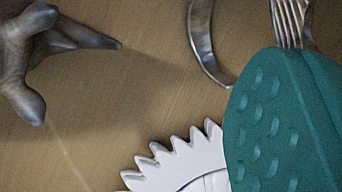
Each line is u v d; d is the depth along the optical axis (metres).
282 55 0.064
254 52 0.200
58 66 0.179
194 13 0.184
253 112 0.066
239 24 0.194
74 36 0.150
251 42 0.198
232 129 0.072
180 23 0.187
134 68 0.187
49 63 0.178
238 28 0.195
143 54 0.187
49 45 0.143
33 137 0.184
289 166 0.057
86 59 0.181
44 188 0.191
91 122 0.189
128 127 0.194
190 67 0.194
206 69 0.186
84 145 0.191
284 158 0.059
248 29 0.196
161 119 0.197
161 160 0.192
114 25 0.180
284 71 0.063
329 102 0.059
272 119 0.062
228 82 0.177
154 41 0.186
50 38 0.142
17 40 0.124
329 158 0.052
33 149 0.185
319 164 0.052
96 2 0.176
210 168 0.199
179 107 0.198
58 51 0.144
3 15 0.129
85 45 0.152
